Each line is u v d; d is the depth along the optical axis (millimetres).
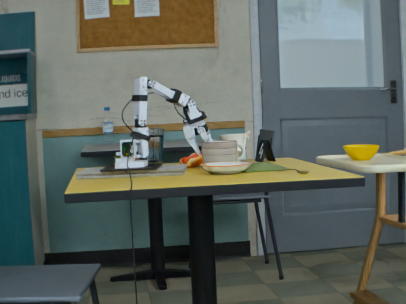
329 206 4510
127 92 4190
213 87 4279
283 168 2068
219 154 2109
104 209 4241
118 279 3870
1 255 3617
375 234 2406
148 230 4304
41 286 1925
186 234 4349
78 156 4175
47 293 1848
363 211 4548
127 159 1964
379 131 4507
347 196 4520
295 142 4416
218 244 4397
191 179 1875
